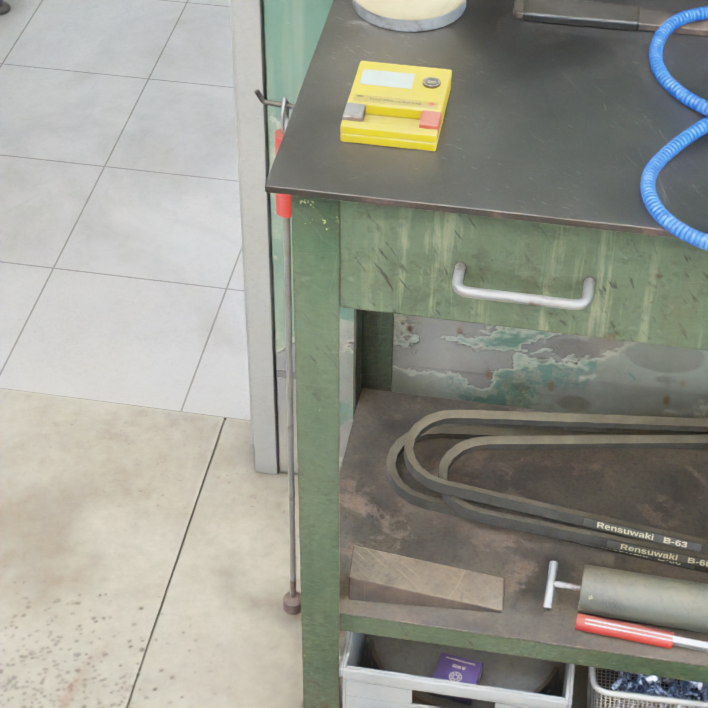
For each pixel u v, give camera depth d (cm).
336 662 194.8
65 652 214.4
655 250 146.5
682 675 185.5
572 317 153.4
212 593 222.0
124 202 288.3
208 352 258.7
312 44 189.4
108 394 251.4
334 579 184.7
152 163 297.2
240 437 244.5
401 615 188.8
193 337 261.4
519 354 215.3
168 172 295.2
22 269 274.2
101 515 232.6
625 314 152.0
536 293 152.3
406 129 150.4
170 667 212.7
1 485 236.9
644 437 206.2
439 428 209.7
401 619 188.4
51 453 241.8
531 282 151.5
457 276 149.9
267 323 219.2
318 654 194.4
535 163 149.5
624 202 145.1
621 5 168.8
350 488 203.8
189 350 259.1
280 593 222.0
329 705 200.8
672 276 148.1
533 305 153.3
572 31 167.0
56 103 311.9
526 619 188.4
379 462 207.3
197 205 287.8
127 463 240.3
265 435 233.6
